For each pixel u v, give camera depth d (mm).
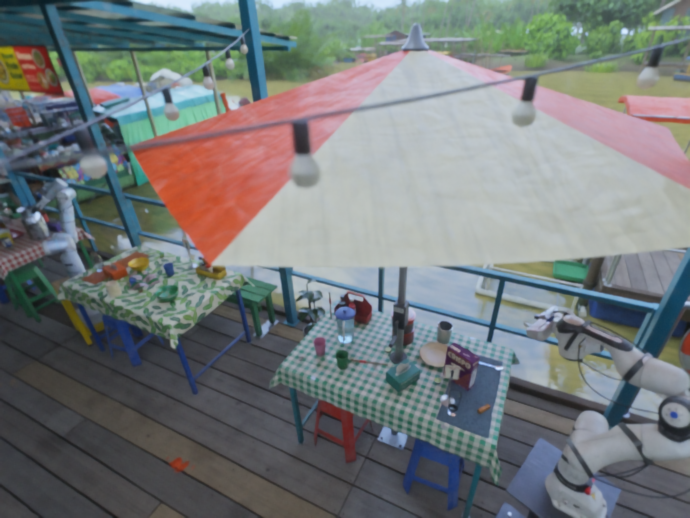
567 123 1078
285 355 3279
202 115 9756
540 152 965
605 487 1564
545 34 35828
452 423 1836
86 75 30668
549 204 847
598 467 1280
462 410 1897
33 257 3507
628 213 821
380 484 2325
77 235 3813
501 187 886
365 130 1012
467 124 1054
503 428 2642
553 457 1678
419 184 886
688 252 1959
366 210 820
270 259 714
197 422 2720
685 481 2314
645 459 1212
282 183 861
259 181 923
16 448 2583
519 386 2906
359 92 1189
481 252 759
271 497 2269
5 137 8625
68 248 3121
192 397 2909
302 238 754
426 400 1958
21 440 2618
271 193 841
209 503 2244
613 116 1483
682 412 1106
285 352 3311
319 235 763
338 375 2112
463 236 786
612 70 31967
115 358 3281
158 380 3061
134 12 3985
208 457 2491
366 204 831
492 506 2208
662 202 835
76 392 2971
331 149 946
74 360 3269
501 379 2070
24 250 3440
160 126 8780
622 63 31883
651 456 1198
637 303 2256
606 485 1571
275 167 956
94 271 3104
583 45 37837
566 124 1043
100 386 3019
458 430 1807
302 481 2348
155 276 2973
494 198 862
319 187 854
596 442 1297
